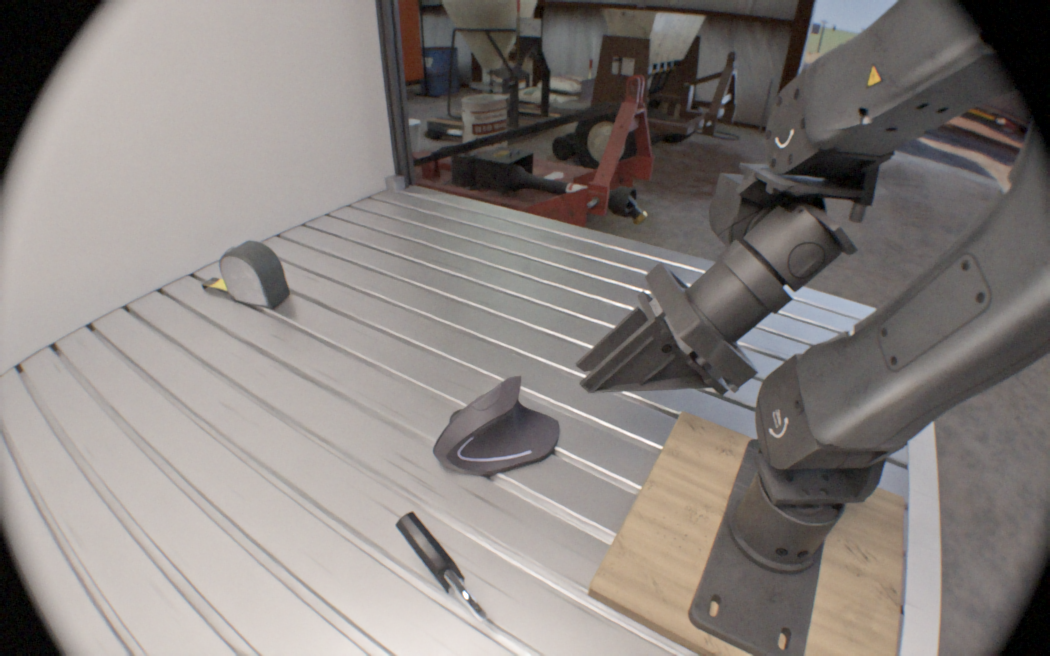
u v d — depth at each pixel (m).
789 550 0.311
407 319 0.610
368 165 0.928
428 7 6.778
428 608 0.327
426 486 0.410
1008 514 1.322
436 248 0.781
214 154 0.668
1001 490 1.400
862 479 0.292
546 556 0.361
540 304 0.653
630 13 3.109
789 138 0.298
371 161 0.930
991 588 1.130
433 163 2.946
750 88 5.252
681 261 0.756
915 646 0.301
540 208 2.351
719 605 0.309
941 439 1.592
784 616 0.298
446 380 0.519
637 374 0.382
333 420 0.468
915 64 0.178
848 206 3.483
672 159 4.230
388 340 0.574
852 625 0.300
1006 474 1.453
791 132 0.295
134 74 0.532
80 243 0.551
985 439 1.588
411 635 0.312
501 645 0.310
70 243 0.540
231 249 0.598
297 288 0.667
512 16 4.068
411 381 0.520
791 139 0.296
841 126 0.238
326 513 0.392
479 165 2.611
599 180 2.144
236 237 0.747
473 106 3.528
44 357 0.532
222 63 0.626
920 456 0.445
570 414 0.493
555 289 0.678
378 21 0.814
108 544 0.346
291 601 0.325
